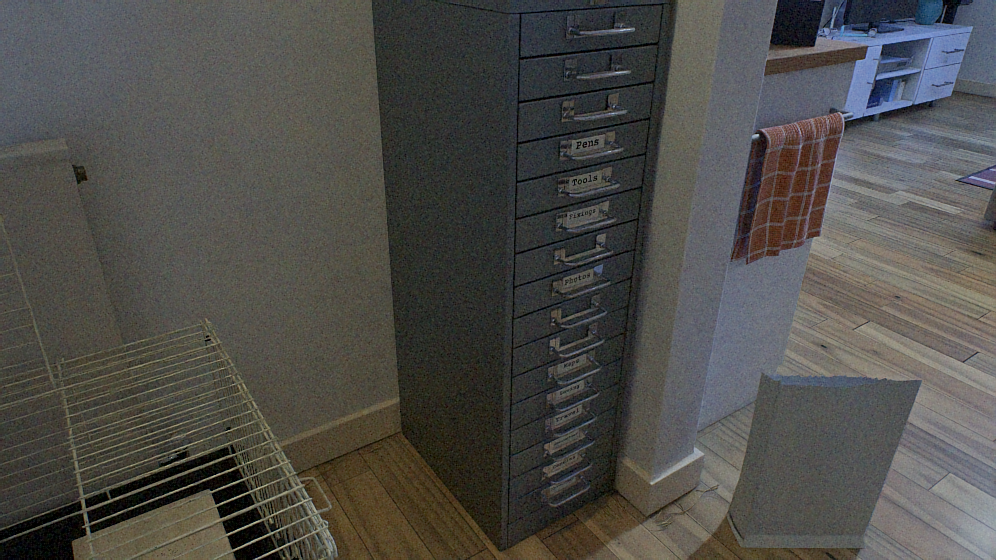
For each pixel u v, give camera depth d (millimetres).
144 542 1019
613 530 1276
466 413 1196
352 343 1364
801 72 1223
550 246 996
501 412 1083
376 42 1122
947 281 2203
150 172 1027
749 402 1618
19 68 888
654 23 942
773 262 1427
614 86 946
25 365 963
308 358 1318
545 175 944
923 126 3959
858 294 2117
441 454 1345
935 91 4212
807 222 1324
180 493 1140
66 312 967
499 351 1037
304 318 1278
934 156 3431
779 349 1599
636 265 1128
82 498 725
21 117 910
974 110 4330
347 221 1250
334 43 1110
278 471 821
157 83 986
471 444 1212
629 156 1027
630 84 962
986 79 4684
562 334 1090
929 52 3985
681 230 1060
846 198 2877
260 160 1115
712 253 1108
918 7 4190
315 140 1155
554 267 1019
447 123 993
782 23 1267
